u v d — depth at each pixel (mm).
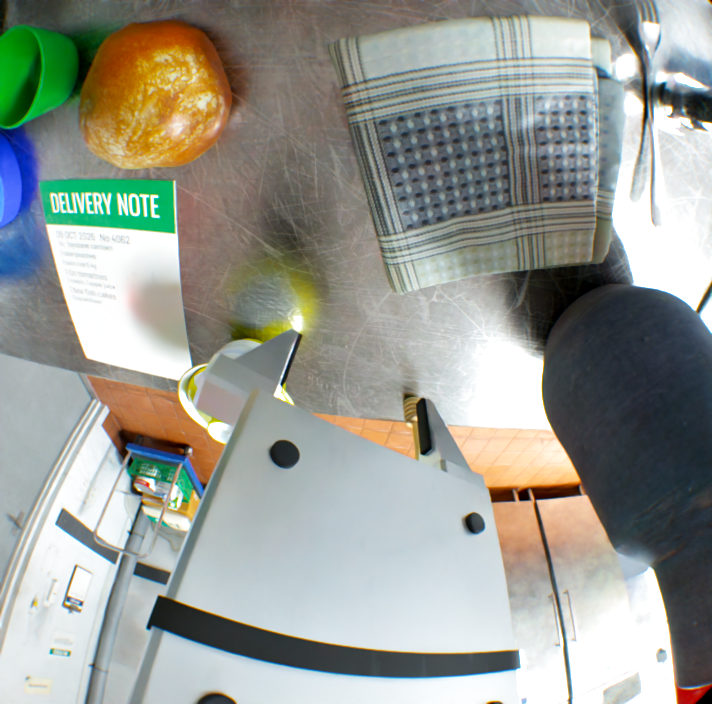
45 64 101
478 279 244
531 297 250
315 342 291
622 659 1083
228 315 276
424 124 158
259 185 206
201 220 222
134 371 329
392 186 184
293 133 183
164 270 247
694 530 95
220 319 279
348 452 74
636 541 125
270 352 108
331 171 199
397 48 129
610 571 1649
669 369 138
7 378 1101
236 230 227
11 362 1128
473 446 1945
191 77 126
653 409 137
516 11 119
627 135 155
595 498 170
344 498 64
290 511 56
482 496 85
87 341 303
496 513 2085
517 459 2059
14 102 123
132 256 239
